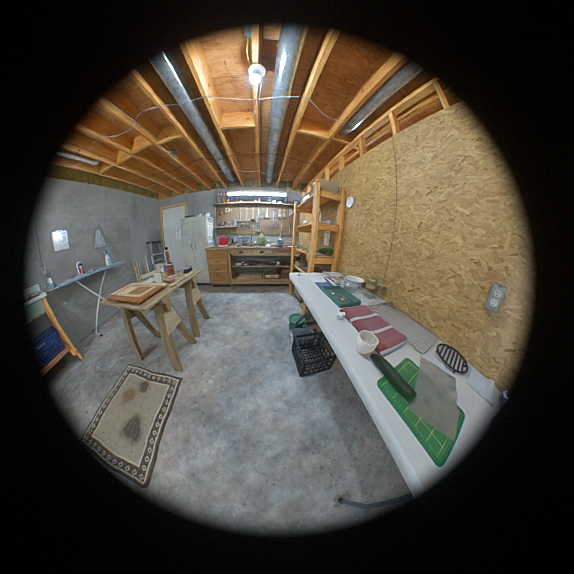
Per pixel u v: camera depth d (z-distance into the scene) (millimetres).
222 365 901
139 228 1570
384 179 553
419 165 274
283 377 854
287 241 2902
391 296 649
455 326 217
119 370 436
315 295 772
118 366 459
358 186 835
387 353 310
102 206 614
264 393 710
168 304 705
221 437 359
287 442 377
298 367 915
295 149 1232
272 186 2391
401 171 402
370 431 344
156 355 780
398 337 343
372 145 780
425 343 281
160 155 809
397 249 589
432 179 242
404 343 322
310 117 627
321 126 695
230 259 2316
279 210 2556
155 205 1879
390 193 546
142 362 641
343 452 269
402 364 248
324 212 1559
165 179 1379
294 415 552
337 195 1051
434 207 291
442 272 308
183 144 802
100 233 694
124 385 358
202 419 435
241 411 555
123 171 629
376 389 204
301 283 968
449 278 271
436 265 340
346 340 402
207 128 591
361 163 706
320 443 354
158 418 308
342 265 1253
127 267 1384
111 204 771
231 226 2427
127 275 1391
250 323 1521
